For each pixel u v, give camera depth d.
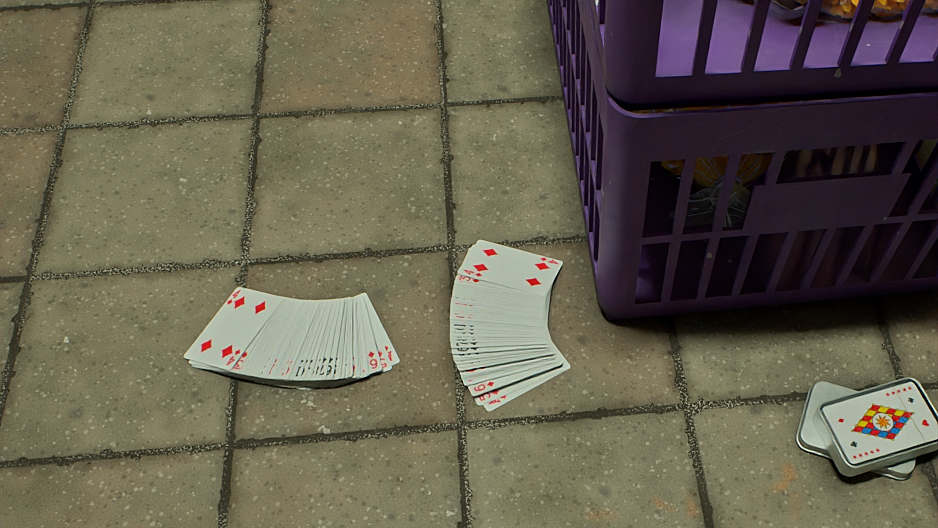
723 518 0.677
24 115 0.862
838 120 0.563
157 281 0.771
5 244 0.787
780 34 0.570
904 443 0.679
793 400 0.728
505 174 0.838
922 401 0.697
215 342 0.736
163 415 0.709
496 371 0.726
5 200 0.811
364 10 0.945
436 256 0.791
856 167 0.832
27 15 0.930
